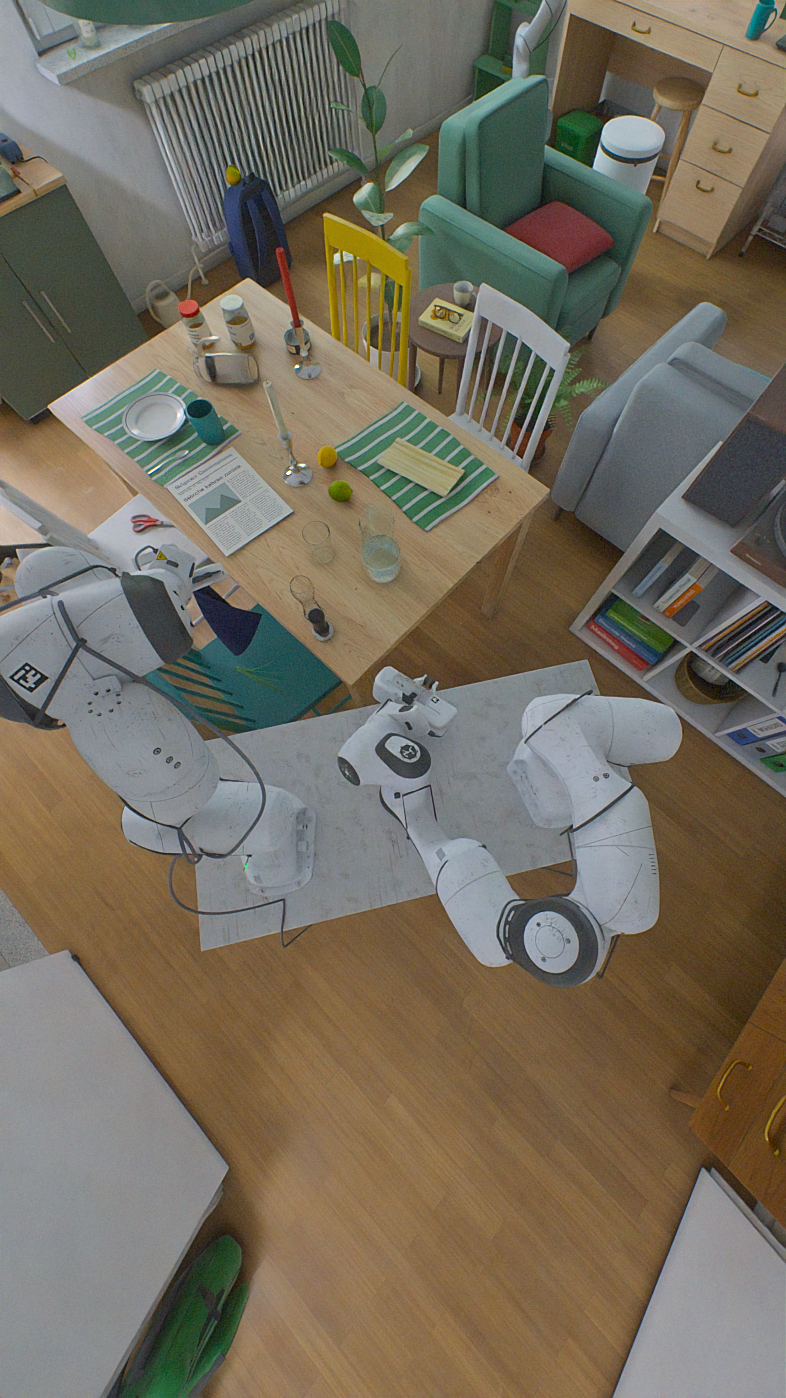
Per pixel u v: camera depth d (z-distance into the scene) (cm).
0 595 151.3
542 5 232.0
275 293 267.9
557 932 54.6
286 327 152.3
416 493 131.1
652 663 182.9
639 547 140.5
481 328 188.2
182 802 54.2
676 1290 128.1
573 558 212.1
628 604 179.9
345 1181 141.5
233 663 146.4
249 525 127.0
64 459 229.0
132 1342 97.9
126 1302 97.4
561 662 195.8
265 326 152.5
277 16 221.3
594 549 213.6
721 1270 121.2
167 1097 144.4
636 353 253.7
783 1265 110.3
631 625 178.1
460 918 66.2
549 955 53.9
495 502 130.4
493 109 177.0
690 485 123.8
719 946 162.2
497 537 126.7
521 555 212.5
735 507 119.6
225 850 65.1
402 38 270.8
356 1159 143.2
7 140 181.4
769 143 233.8
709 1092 131.3
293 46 228.3
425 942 162.2
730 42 215.9
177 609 48.8
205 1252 130.4
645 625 177.1
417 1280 134.5
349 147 277.4
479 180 189.9
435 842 82.5
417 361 251.1
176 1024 154.2
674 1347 120.4
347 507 129.7
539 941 55.0
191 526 127.5
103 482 224.7
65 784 179.0
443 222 197.8
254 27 217.1
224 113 225.5
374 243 147.9
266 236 252.1
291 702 142.4
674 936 163.1
